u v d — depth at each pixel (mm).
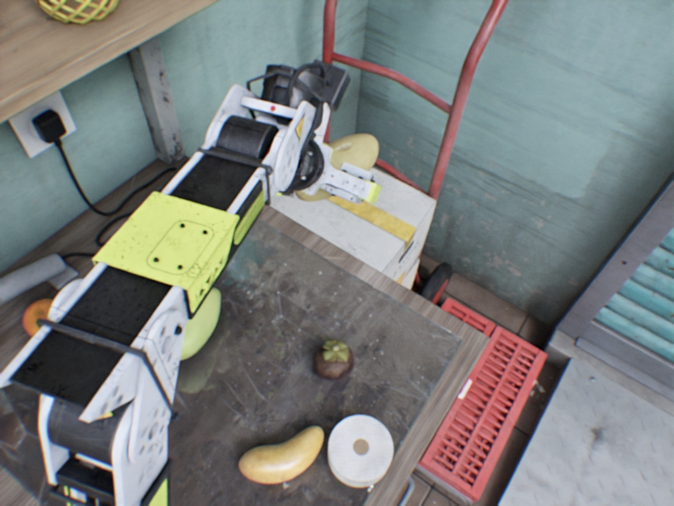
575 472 1450
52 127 749
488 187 1569
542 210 1505
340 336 804
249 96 507
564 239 1526
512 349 1679
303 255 892
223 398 734
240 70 1095
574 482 1436
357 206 1198
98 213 899
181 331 331
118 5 561
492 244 1716
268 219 936
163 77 870
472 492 1391
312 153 566
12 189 783
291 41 1195
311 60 1306
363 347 795
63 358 289
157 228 363
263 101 488
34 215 840
